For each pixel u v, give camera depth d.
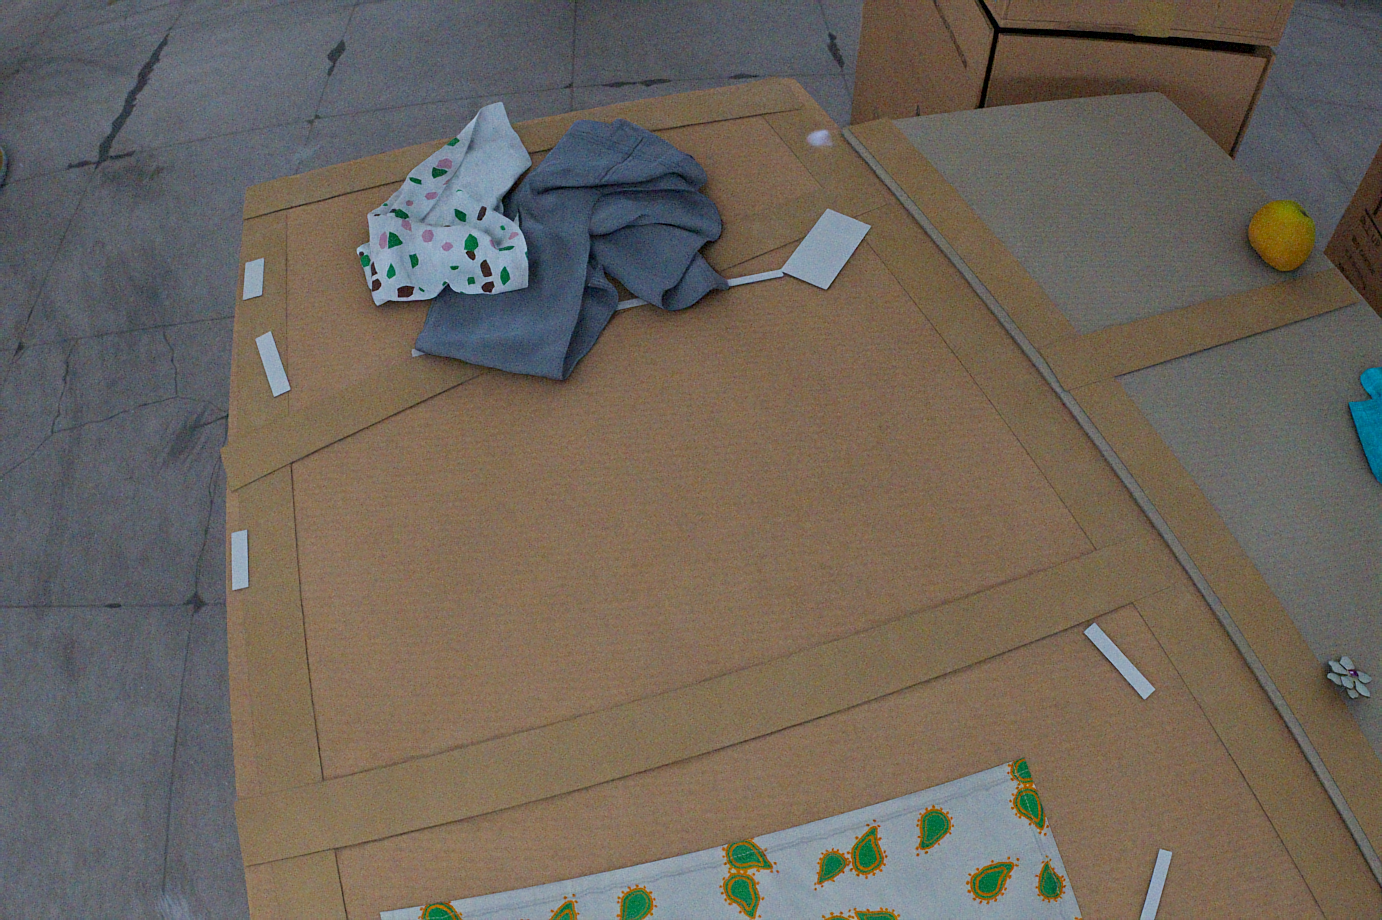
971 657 0.674
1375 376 0.785
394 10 2.169
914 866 0.596
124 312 1.646
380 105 1.947
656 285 0.842
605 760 0.638
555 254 0.860
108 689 1.243
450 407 0.798
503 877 0.595
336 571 0.717
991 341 0.830
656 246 0.880
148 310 1.645
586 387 0.807
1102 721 0.646
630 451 0.773
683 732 0.649
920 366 0.816
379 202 0.938
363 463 0.769
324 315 0.857
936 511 0.741
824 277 0.868
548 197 0.902
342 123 1.919
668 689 0.667
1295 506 0.731
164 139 1.937
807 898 0.587
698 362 0.820
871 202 0.923
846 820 0.615
